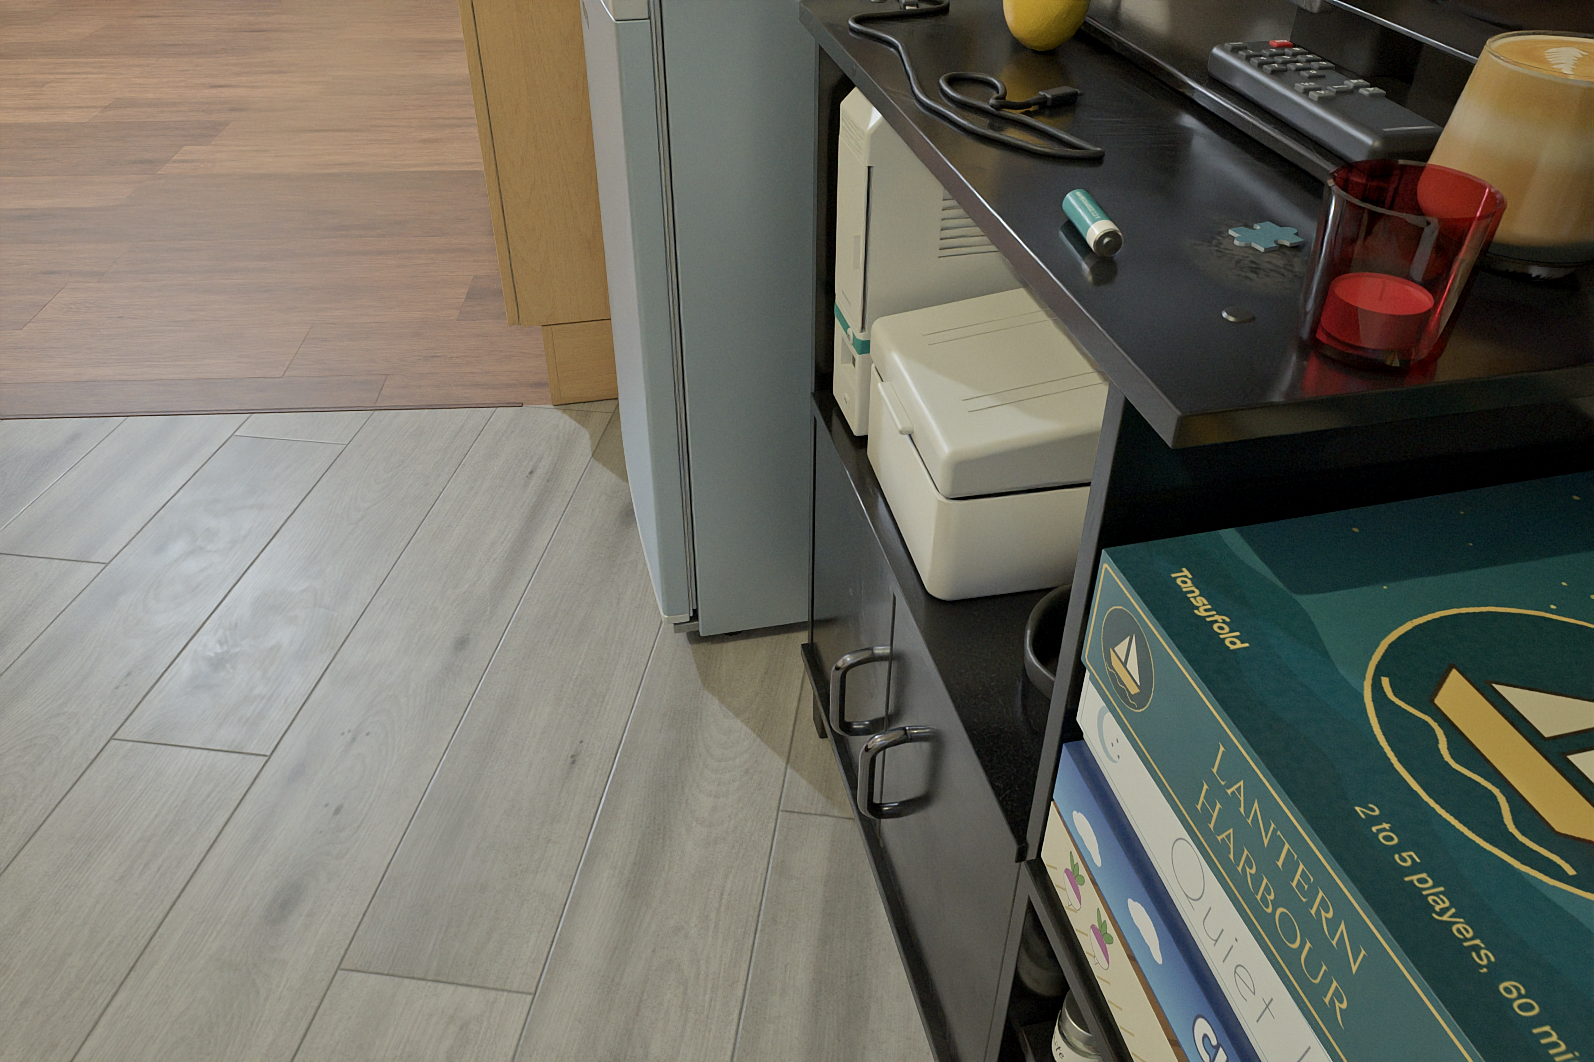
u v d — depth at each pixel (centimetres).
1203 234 56.7
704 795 129.5
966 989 87.0
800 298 122.7
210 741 135.5
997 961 78.6
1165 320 49.5
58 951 113.8
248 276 234.1
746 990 110.9
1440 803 40.8
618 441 186.6
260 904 118.1
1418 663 46.5
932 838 91.0
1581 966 35.8
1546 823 40.2
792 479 135.9
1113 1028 59.8
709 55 106.5
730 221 116.1
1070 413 81.7
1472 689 45.3
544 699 141.1
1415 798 41.0
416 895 119.1
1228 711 44.3
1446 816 40.4
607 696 141.6
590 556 163.2
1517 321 49.6
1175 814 49.9
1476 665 46.4
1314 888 40.2
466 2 157.3
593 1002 109.8
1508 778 41.8
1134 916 55.1
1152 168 63.8
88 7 402.5
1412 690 45.2
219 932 115.5
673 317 121.3
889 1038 107.1
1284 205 59.7
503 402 196.0
